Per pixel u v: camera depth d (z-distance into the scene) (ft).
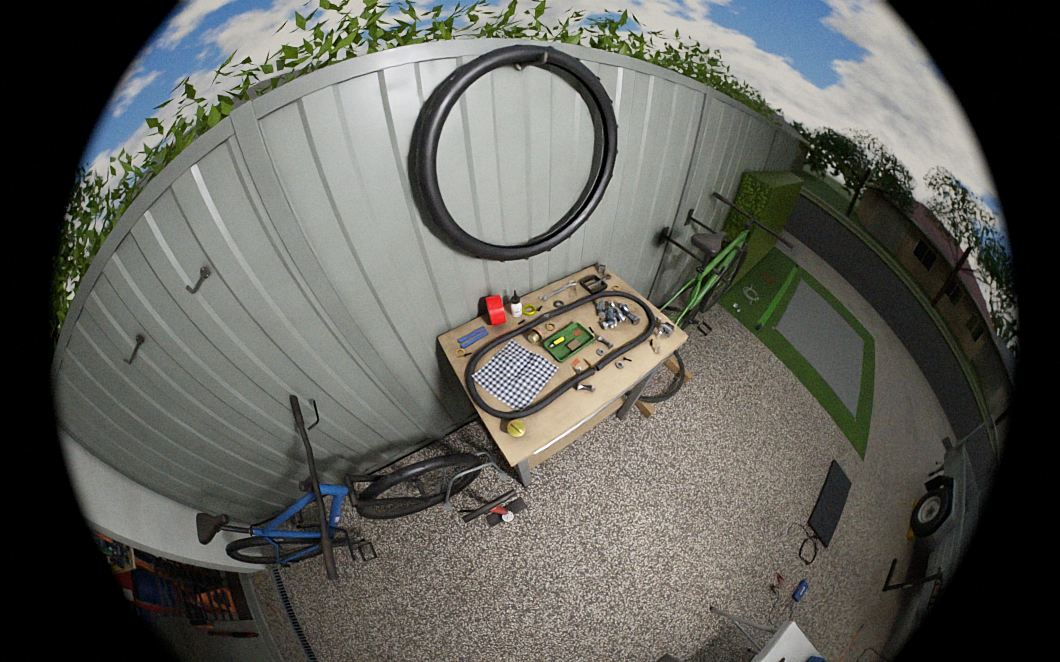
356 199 1.754
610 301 3.691
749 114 3.577
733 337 6.793
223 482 2.174
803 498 3.631
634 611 2.966
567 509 4.357
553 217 3.158
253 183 1.089
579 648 2.568
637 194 3.640
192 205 0.765
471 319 3.559
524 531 4.108
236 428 2.050
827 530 2.793
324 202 1.613
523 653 2.532
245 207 1.158
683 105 2.776
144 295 0.638
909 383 4.524
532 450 2.452
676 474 4.615
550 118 2.168
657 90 2.389
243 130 0.776
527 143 2.274
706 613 2.630
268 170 1.111
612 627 2.803
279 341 1.998
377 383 3.234
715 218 5.953
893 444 3.356
